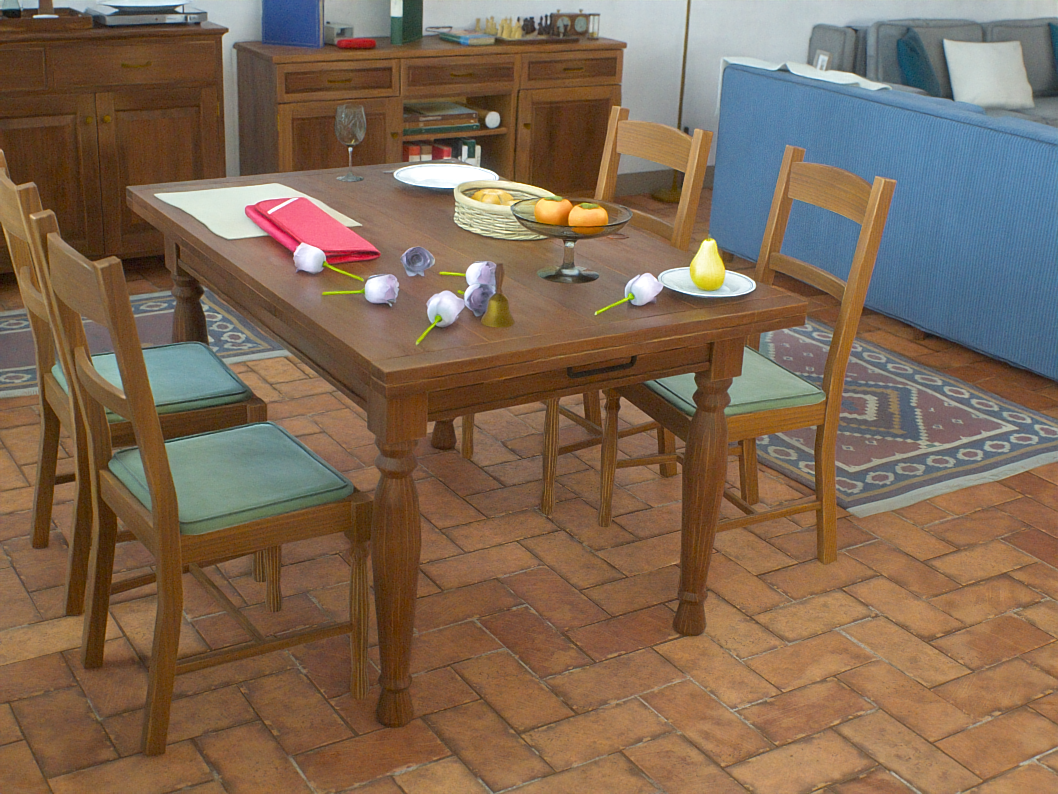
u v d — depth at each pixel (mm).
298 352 2709
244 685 2754
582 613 3075
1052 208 4293
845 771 2575
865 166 4938
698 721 2707
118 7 4942
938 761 2613
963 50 7074
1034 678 2896
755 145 5423
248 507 2484
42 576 3118
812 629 3050
